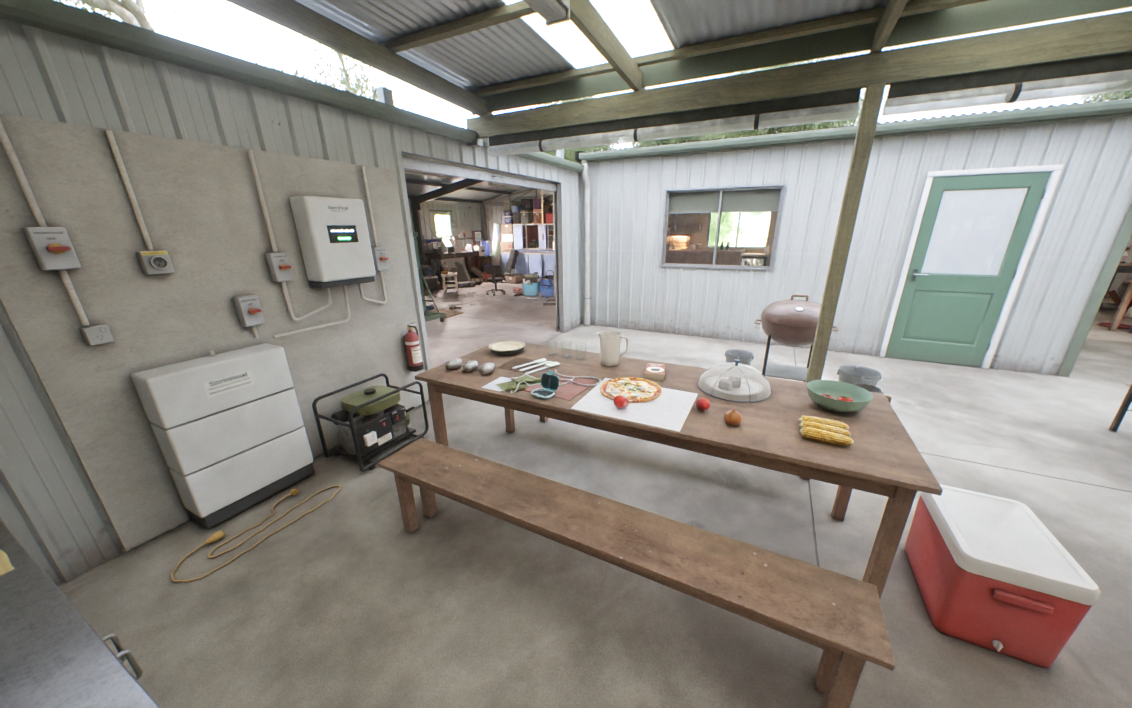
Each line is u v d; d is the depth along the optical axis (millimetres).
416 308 3458
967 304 4352
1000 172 3929
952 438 2997
